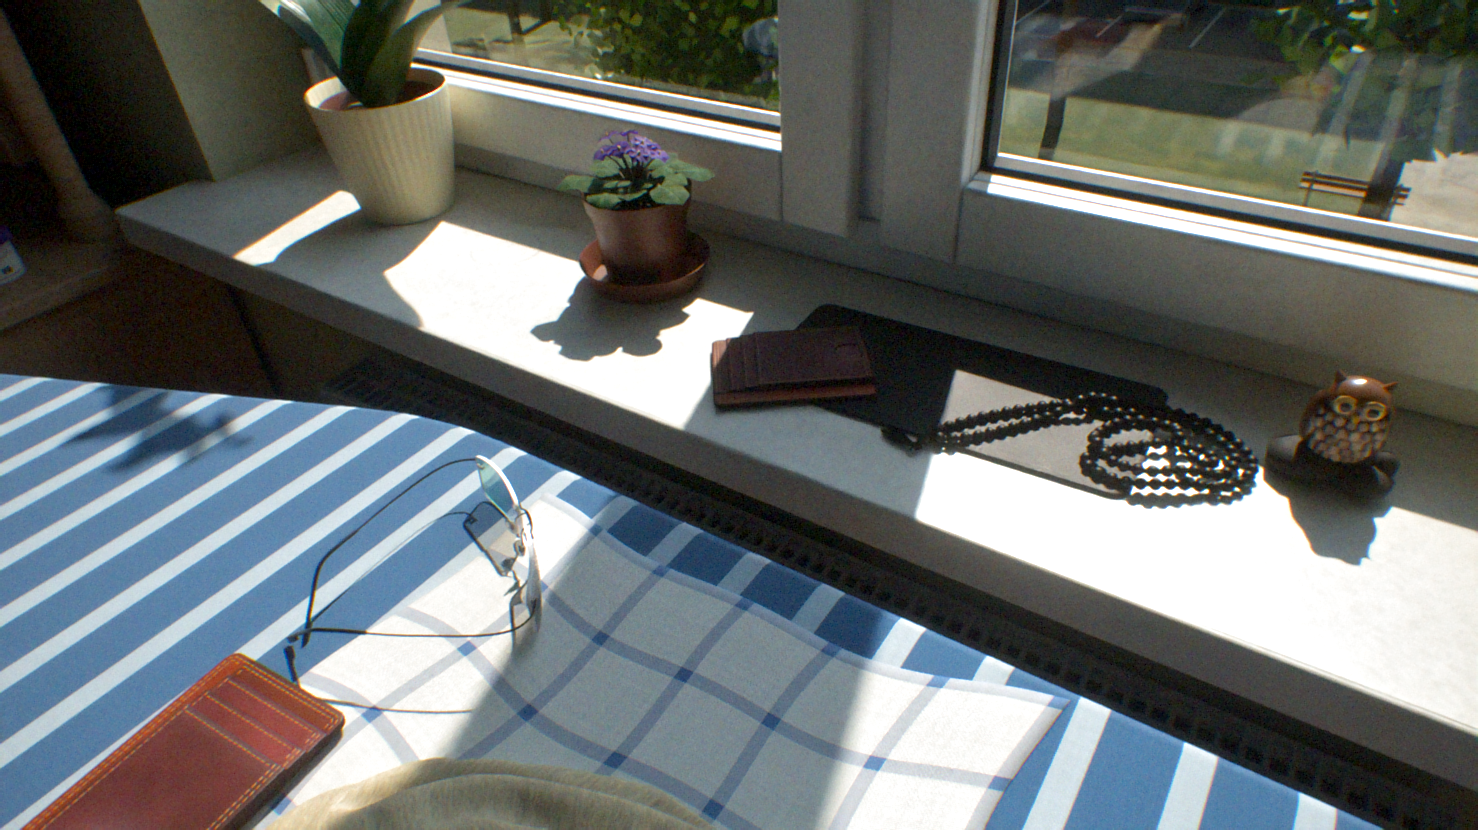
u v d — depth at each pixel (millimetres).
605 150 721
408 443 581
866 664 431
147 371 1056
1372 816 527
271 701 418
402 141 848
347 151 849
